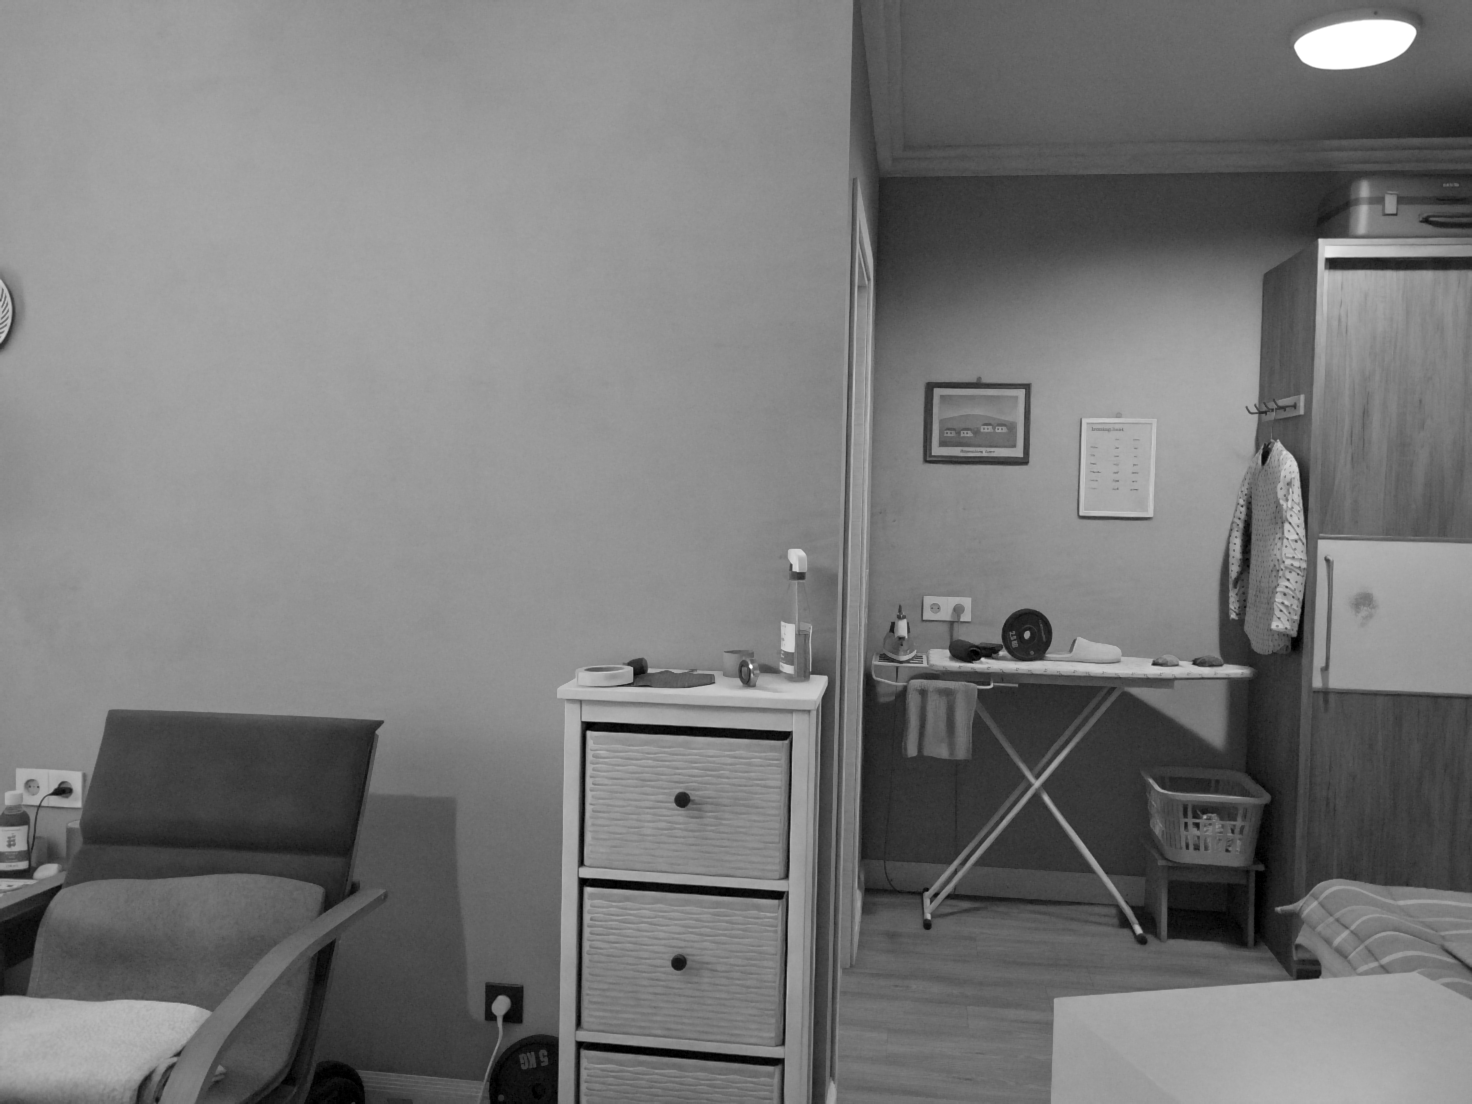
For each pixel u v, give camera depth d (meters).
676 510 2.757
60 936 2.380
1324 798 3.886
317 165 2.848
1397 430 3.821
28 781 2.999
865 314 3.795
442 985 2.870
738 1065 2.455
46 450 2.966
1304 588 3.840
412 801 2.866
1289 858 3.916
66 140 2.933
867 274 3.694
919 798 4.635
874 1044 3.336
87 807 2.562
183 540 2.924
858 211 2.875
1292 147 4.306
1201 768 4.454
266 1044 2.303
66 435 2.958
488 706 2.833
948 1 3.155
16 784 2.996
